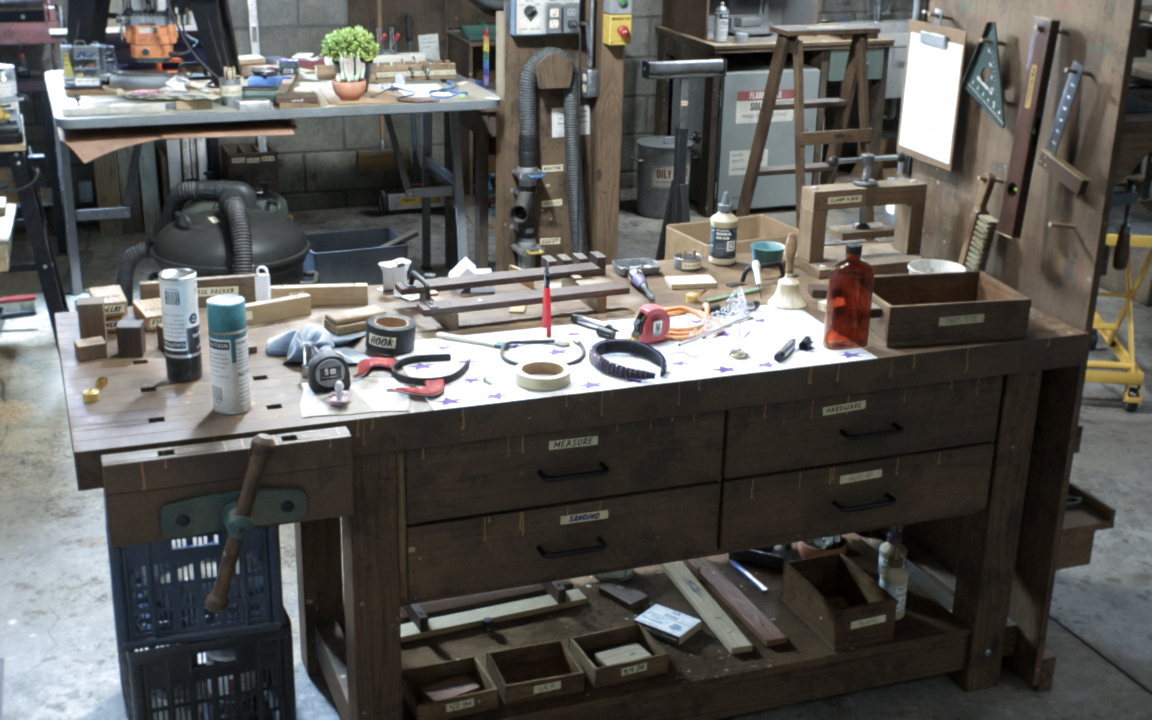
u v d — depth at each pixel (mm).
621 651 3143
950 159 3378
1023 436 3163
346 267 5999
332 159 7308
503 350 2854
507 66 5352
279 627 3025
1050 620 3680
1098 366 4986
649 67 5591
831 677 3221
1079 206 3037
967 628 3312
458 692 2994
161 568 3103
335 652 3202
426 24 7227
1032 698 3347
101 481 2418
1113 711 3304
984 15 3267
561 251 5673
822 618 3244
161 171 6858
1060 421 3165
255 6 6926
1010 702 3330
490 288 3228
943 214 3491
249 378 2559
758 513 2978
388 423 2564
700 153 7458
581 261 3343
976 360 2972
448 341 2924
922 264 3323
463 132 7212
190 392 2642
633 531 2886
